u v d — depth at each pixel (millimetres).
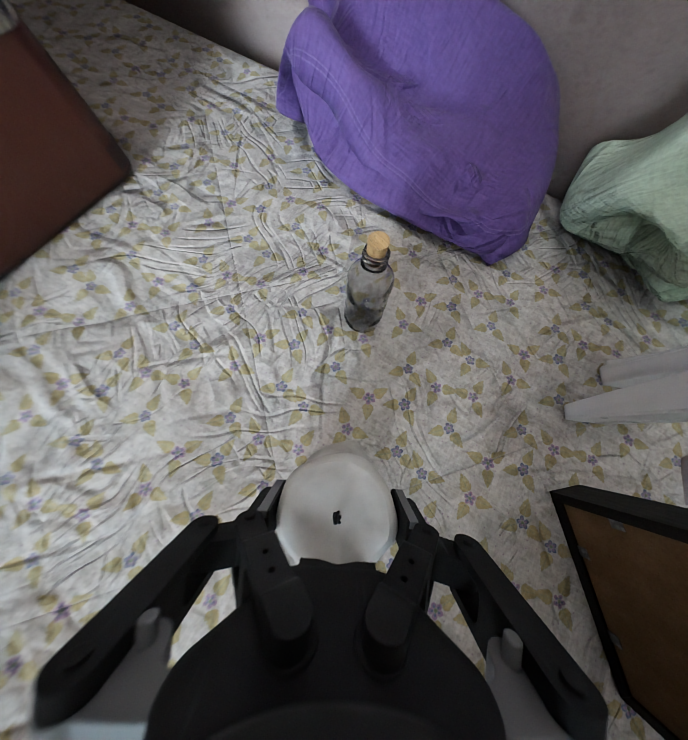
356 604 72
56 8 332
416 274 257
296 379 218
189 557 82
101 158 233
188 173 272
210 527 97
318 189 277
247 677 52
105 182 244
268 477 195
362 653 58
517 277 265
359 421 211
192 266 240
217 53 332
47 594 165
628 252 241
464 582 99
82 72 302
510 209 229
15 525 175
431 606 178
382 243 141
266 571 74
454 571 100
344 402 215
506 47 226
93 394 202
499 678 62
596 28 222
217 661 55
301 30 202
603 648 178
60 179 218
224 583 174
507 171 240
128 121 288
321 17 198
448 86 247
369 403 216
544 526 198
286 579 71
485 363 234
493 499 200
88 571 170
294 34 207
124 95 298
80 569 171
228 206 263
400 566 81
